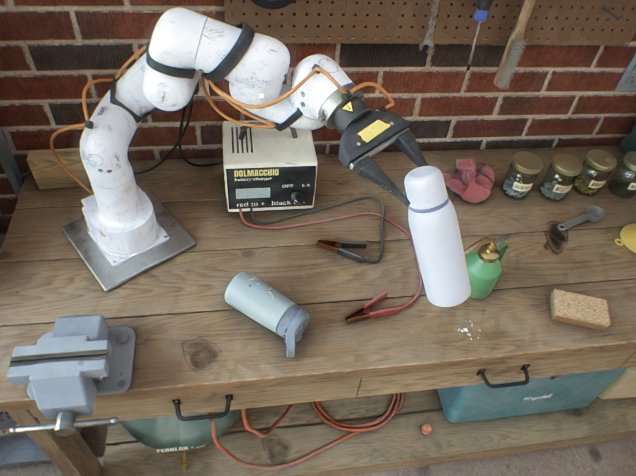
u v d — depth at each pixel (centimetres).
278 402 107.9
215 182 127.9
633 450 181.9
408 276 113.1
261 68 78.7
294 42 111.8
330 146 137.0
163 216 117.8
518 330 106.0
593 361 115.7
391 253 117.1
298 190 117.9
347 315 103.3
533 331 106.1
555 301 108.2
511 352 102.5
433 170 75.2
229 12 105.0
